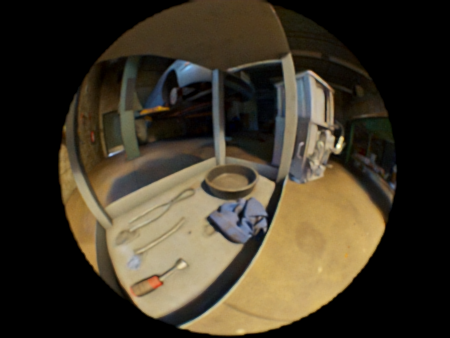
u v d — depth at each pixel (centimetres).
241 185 41.2
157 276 7.5
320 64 160.5
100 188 44.8
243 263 14.0
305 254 19.1
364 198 23.9
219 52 22.4
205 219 25.8
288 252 22.5
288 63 19.0
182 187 40.4
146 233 17.7
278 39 10.4
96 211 9.1
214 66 33.8
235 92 175.4
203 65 31.6
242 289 13.1
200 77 83.2
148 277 6.7
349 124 288.3
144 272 7.4
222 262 14.4
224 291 8.1
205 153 140.8
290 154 33.9
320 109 45.4
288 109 28.2
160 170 89.3
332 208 33.9
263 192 36.7
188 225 23.3
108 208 15.3
